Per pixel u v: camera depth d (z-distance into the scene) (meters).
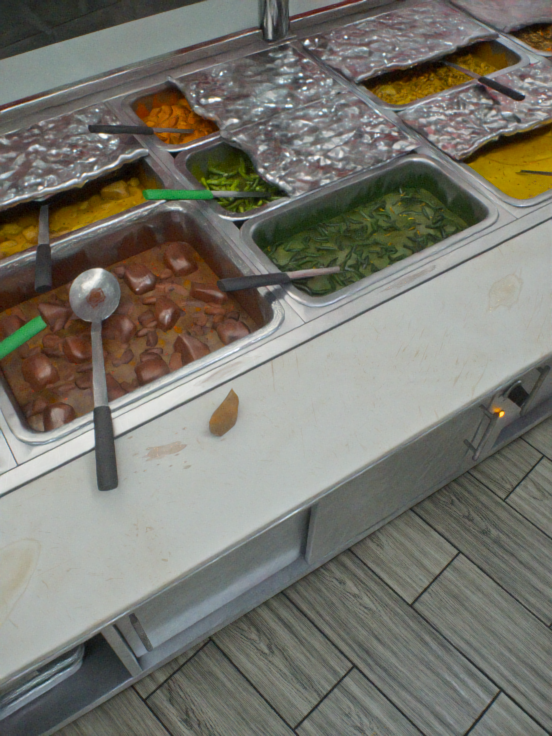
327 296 0.781
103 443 0.641
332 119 0.994
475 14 1.207
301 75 1.065
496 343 0.746
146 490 0.634
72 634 0.554
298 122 0.985
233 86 1.044
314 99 1.023
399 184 0.954
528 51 1.140
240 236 0.840
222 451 0.660
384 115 1.010
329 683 1.385
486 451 1.545
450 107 1.021
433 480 1.470
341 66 1.083
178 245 0.880
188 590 1.169
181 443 0.665
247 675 1.393
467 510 1.624
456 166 0.937
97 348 0.732
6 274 0.800
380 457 0.665
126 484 0.637
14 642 0.548
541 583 1.516
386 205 0.933
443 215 0.929
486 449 1.532
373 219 0.922
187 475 0.644
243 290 0.818
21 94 1.037
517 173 0.988
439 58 1.107
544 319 0.769
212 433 0.665
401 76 1.149
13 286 0.816
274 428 0.677
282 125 0.985
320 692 1.374
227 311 0.831
